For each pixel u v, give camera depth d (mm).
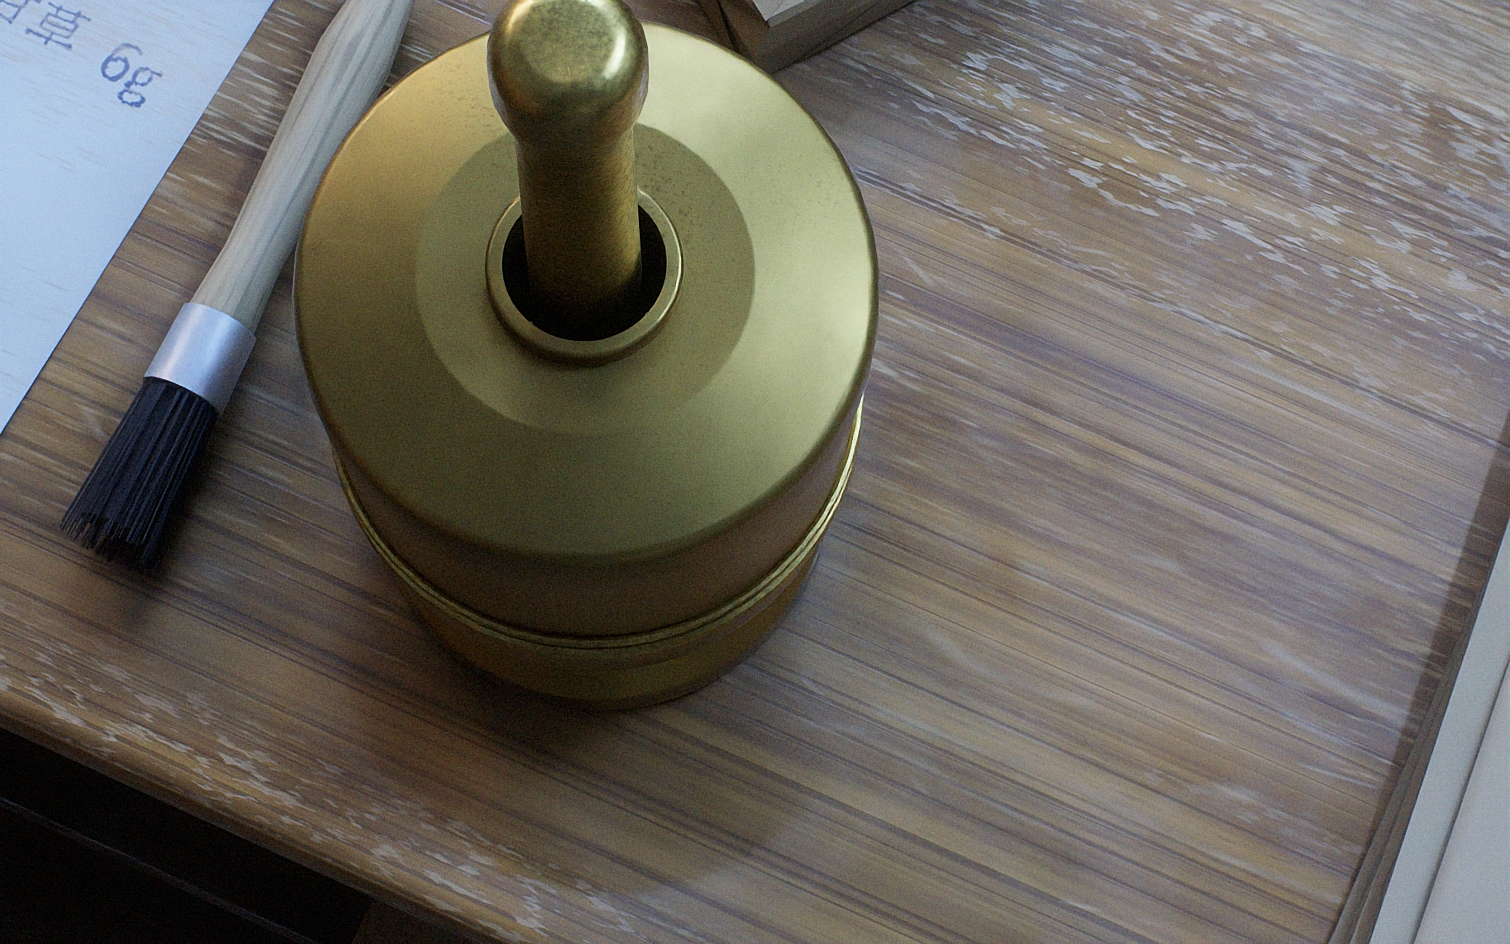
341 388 668
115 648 784
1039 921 769
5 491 794
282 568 790
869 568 791
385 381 667
